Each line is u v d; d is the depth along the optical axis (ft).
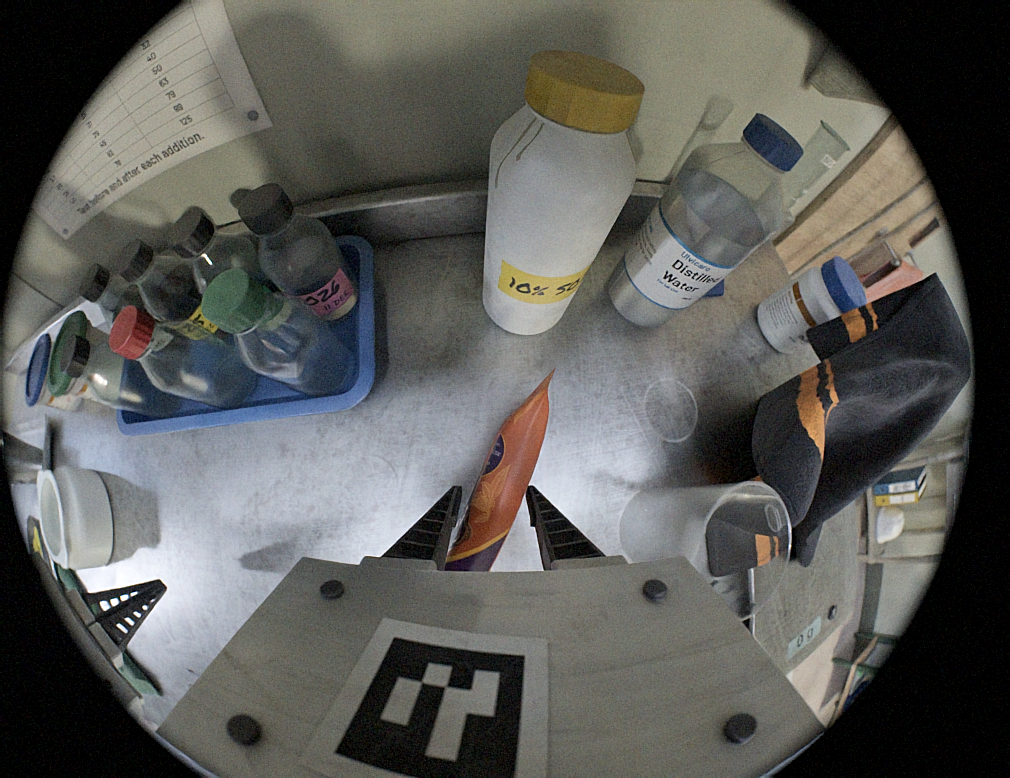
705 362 0.814
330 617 0.178
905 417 0.306
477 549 0.436
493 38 0.439
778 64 0.363
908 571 1.836
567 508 0.682
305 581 0.211
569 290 0.607
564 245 0.452
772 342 0.830
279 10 0.264
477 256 0.873
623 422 0.749
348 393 0.619
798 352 0.857
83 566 0.387
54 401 0.511
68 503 0.396
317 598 0.195
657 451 0.731
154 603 0.381
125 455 0.626
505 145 0.363
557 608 0.197
